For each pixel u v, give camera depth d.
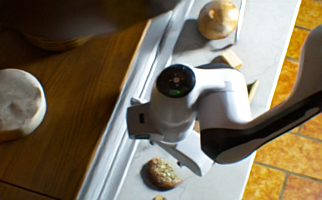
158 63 1.960
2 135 1.368
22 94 1.397
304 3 3.186
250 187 2.768
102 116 1.410
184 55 1.975
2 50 1.483
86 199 1.861
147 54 1.966
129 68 1.464
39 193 1.335
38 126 1.399
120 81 1.448
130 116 1.557
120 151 1.828
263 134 1.403
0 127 1.364
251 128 1.404
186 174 1.807
